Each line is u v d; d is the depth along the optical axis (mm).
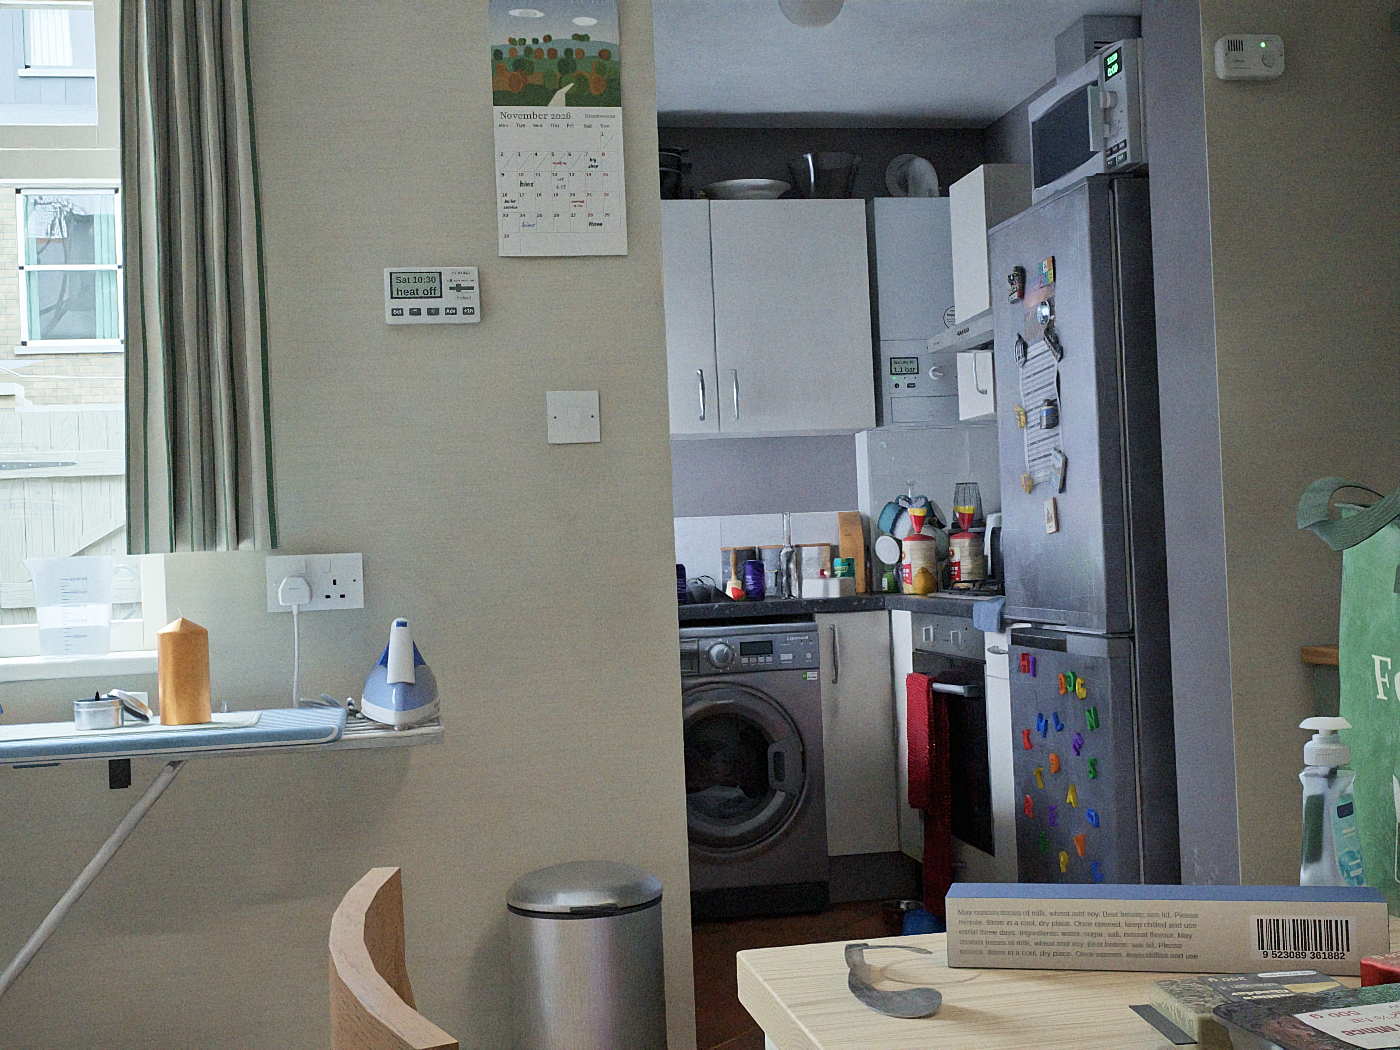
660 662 2763
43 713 2586
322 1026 2653
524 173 2728
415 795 2686
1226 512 2952
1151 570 3323
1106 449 3310
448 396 2708
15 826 2575
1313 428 2986
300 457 2664
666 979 2754
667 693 2764
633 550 2758
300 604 2616
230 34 2549
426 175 2709
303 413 2666
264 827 2642
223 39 2582
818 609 4924
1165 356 3148
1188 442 3072
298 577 2603
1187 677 3112
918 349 5309
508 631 2718
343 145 2685
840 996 1222
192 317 2518
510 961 2709
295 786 2652
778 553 5387
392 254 2696
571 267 2749
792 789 4777
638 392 2765
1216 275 2958
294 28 2675
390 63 2701
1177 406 3108
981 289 4891
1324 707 2904
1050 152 3665
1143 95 3267
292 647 2656
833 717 4947
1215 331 2956
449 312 2680
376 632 2680
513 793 2715
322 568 2627
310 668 2660
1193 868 3119
